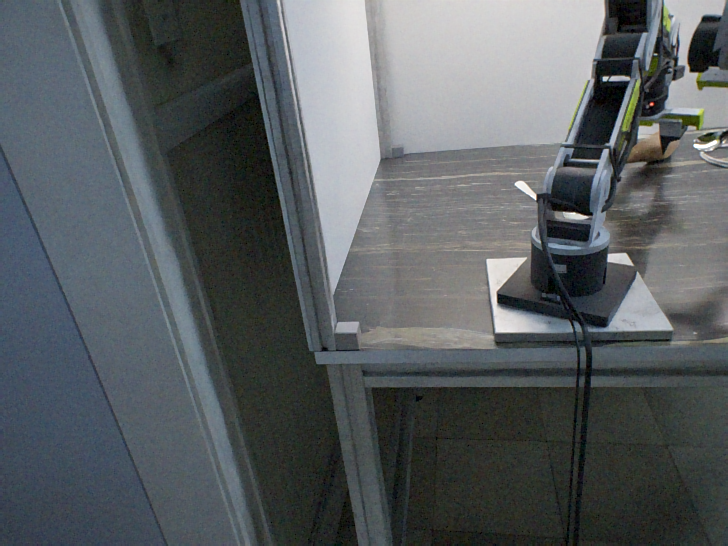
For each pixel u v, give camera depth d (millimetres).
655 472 1464
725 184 1058
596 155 770
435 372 750
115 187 603
